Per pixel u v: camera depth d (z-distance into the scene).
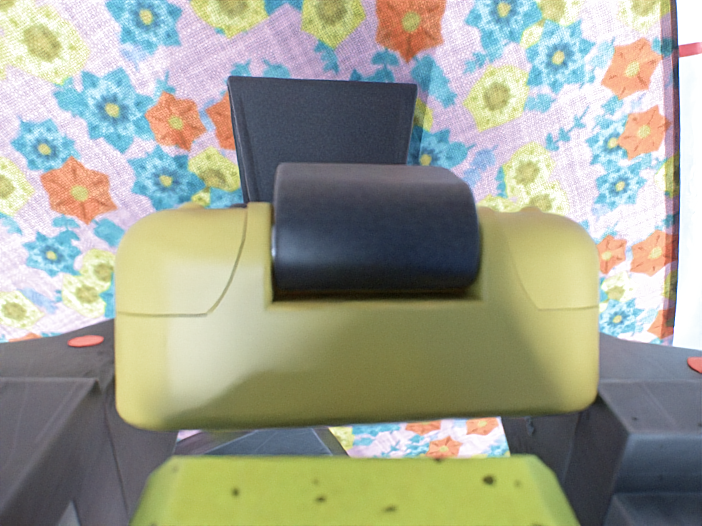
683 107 0.176
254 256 0.060
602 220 0.211
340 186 0.063
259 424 0.061
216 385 0.060
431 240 0.062
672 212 0.213
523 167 0.195
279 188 0.062
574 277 0.066
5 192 0.177
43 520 0.057
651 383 0.072
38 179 0.176
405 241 0.062
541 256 0.065
